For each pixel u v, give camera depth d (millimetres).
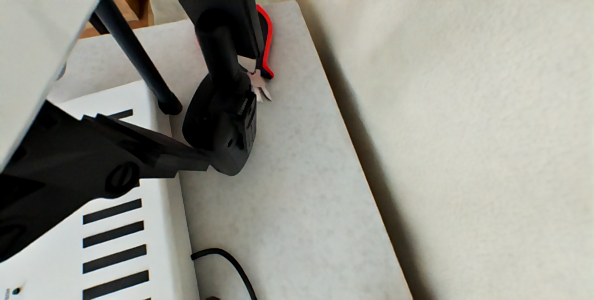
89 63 223
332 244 149
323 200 160
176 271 117
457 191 118
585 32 66
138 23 1323
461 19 99
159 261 117
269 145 178
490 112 95
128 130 62
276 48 215
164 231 123
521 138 86
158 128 152
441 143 122
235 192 166
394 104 153
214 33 71
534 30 76
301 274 143
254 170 171
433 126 125
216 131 92
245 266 147
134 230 123
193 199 166
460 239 122
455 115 111
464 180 113
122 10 1237
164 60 218
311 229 153
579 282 77
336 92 240
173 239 124
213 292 143
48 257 121
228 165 126
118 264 118
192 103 96
